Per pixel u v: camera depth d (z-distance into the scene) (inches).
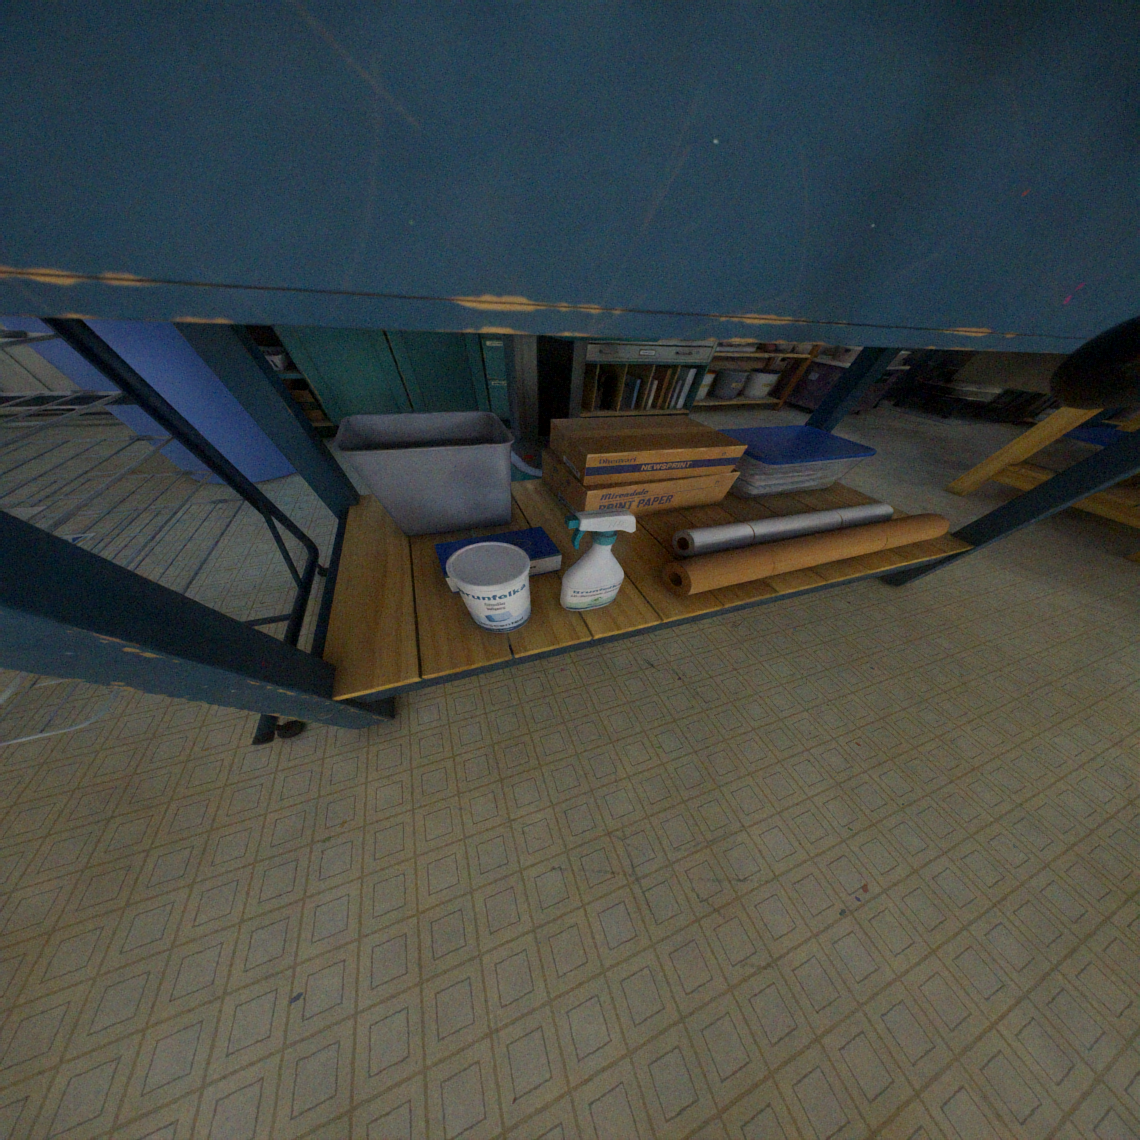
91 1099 12.65
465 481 23.95
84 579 8.03
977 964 16.60
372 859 18.34
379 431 25.78
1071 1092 13.96
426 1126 12.62
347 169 3.62
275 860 18.09
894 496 59.47
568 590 19.71
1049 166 5.60
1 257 3.48
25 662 8.04
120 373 18.70
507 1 3.09
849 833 20.49
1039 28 4.21
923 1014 15.31
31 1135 12.07
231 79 3.03
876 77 4.17
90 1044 13.54
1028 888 18.96
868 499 38.54
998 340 8.87
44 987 14.53
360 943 16.00
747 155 4.43
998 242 6.50
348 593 22.42
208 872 17.58
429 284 4.62
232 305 4.25
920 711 27.14
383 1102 12.94
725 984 15.66
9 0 2.54
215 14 2.78
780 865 19.12
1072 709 28.08
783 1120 13.12
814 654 31.04
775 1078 13.82
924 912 17.95
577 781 21.84
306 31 2.95
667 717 25.54
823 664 30.21
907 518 29.29
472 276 4.68
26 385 57.82
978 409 121.46
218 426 42.98
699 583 21.82
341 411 60.49
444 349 56.78
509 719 24.74
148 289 3.94
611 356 66.36
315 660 16.45
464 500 25.69
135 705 23.99
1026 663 31.64
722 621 33.61
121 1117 12.42
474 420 27.31
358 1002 14.69
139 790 20.14
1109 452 23.92
